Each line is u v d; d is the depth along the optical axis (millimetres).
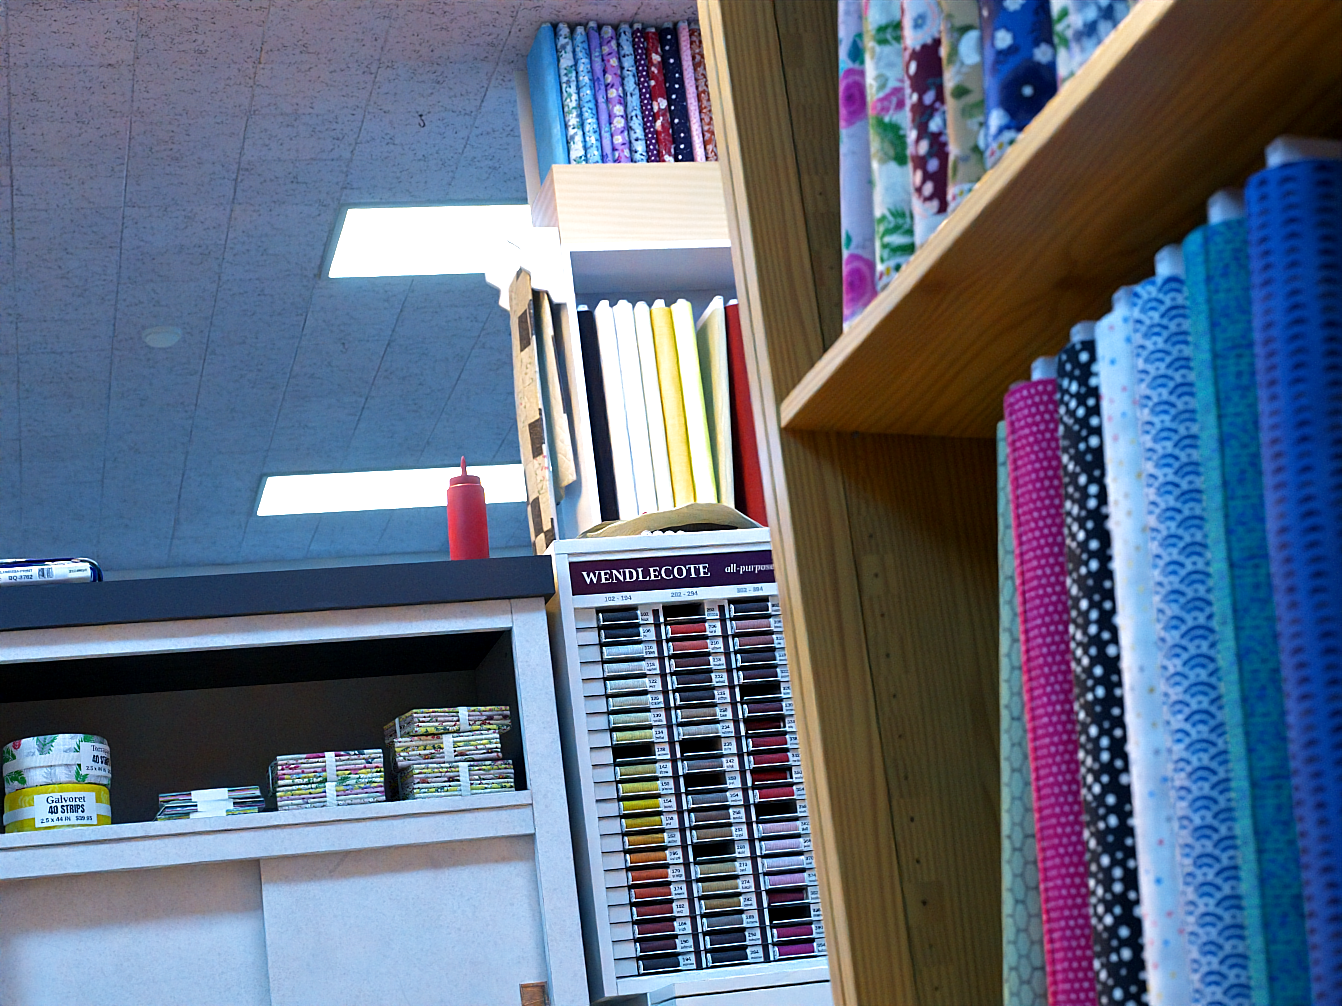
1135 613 1478
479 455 9625
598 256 5895
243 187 6796
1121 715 1508
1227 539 1341
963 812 1928
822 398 1909
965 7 1626
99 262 7198
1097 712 1516
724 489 5787
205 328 7854
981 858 1921
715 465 5859
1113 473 1514
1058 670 1587
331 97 6304
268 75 6137
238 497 9787
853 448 1994
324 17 5870
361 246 7311
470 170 6878
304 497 9872
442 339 8241
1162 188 1529
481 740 3214
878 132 1759
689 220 5938
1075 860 1552
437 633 3203
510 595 3213
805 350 2008
